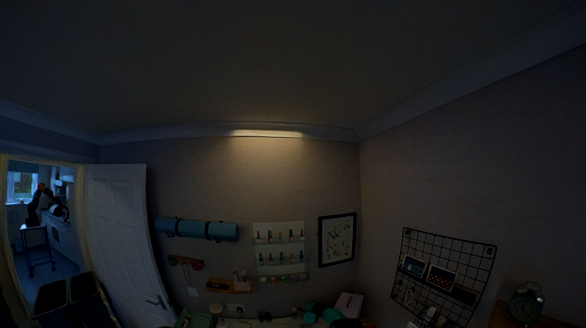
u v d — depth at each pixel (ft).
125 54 0.439
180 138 2.571
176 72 1.057
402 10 0.532
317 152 3.382
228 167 2.840
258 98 2.016
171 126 2.348
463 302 0.599
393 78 1.441
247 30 0.836
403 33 0.755
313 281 3.018
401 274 1.932
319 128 3.281
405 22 0.633
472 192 1.015
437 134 1.561
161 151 2.395
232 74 1.394
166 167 2.414
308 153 3.323
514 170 0.472
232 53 1.071
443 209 1.435
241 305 2.434
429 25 0.557
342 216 3.277
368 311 2.448
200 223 2.278
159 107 1.590
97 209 1.131
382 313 2.002
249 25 0.787
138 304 1.082
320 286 3.044
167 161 2.433
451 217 1.282
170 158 2.463
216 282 2.278
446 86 1.182
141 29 0.351
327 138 3.454
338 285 3.167
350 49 1.105
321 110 2.499
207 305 2.188
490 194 0.761
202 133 2.705
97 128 1.134
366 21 0.743
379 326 1.901
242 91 1.780
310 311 1.902
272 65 1.351
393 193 2.498
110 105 0.883
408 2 0.442
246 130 2.960
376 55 1.125
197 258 2.383
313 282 3.015
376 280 2.540
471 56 0.597
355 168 3.606
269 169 3.065
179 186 2.480
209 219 2.606
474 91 0.844
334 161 3.470
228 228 2.374
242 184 2.885
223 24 0.706
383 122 2.647
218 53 1.020
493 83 0.558
